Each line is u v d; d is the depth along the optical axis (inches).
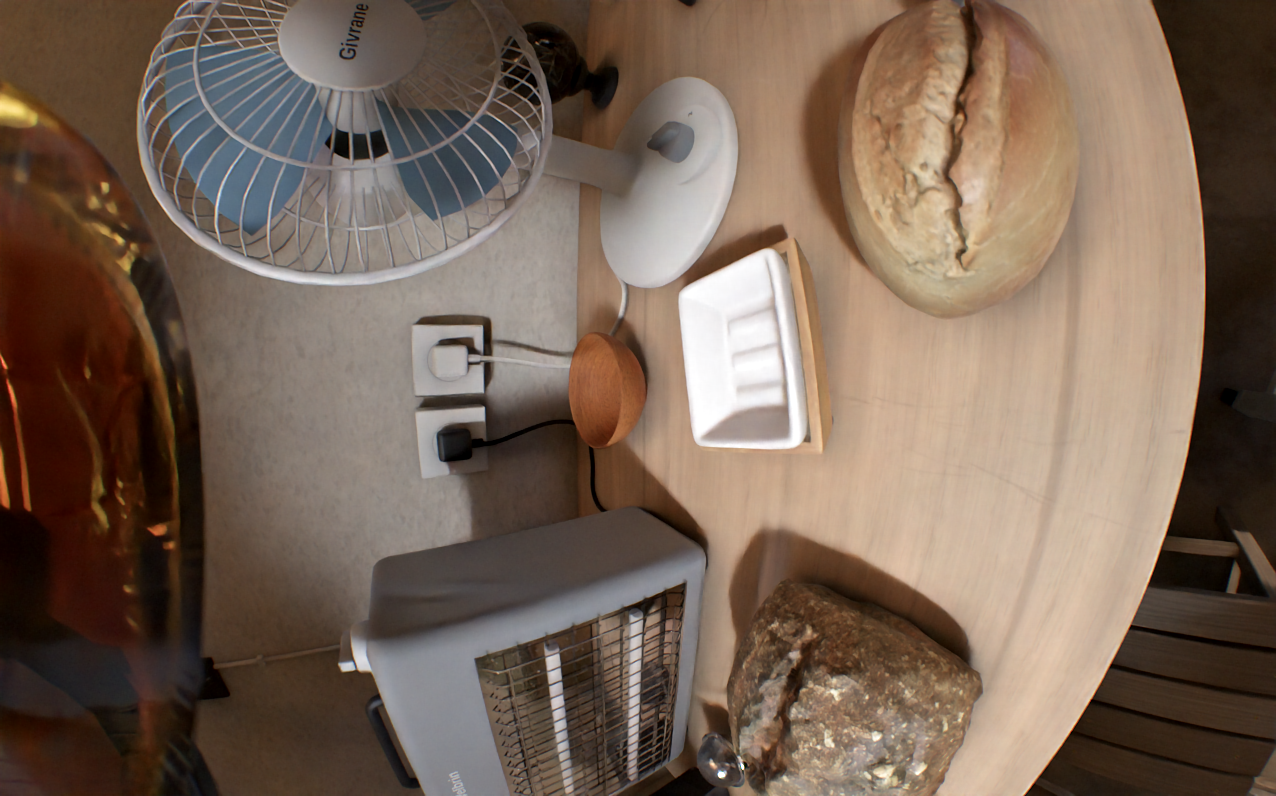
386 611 7.61
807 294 7.62
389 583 8.71
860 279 7.56
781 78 8.32
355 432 15.08
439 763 7.30
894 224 4.64
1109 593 3.62
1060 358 4.45
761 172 9.45
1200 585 11.89
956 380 6.04
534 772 9.02
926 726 4.58
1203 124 8.99
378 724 8.24
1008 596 5.11
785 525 9.79
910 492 6.91
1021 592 4.92
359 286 14.36
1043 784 13.29
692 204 10.88
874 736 4.90
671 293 13.36
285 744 13.16
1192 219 2.37
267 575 13.07
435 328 15.47
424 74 13.86
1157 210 2.80
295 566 13.84
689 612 11.70
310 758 13.93
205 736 10.55
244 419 12.21
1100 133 3.21
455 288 16.81
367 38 5.08
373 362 15.19
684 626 11.68
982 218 3.62
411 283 15.63
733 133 9.72
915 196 4.19
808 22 7.23
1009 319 5.12
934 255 4.37
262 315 12.17
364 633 7.90
